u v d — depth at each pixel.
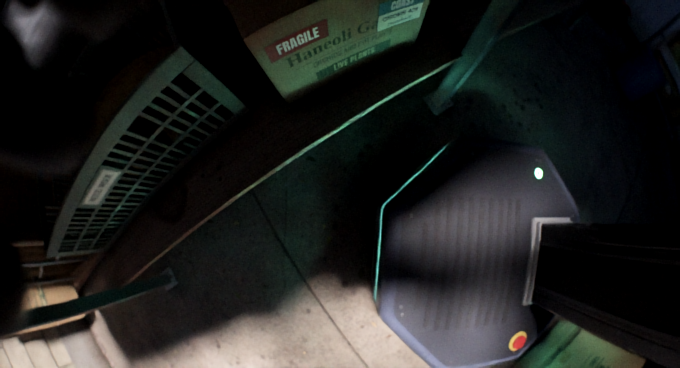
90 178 0.231
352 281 0.597
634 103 0.511
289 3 0.214
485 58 0.629
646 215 0.446
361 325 0.580
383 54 0.386
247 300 0.617
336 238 0.614
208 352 0.608
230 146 0.414
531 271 0.319
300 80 0.349
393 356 0.559
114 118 0.203
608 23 0.520
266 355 0.592
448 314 0.334
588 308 0.160
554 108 0.585
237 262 0.632
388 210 0.378
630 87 0.445
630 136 0.511
